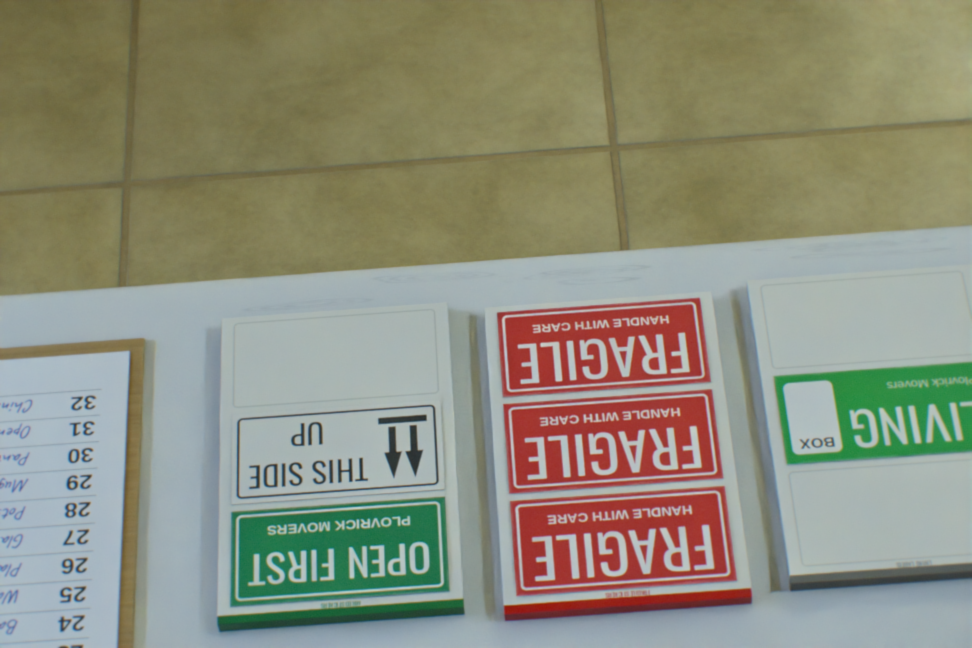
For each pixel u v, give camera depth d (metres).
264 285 1.182
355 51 2.265
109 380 1.149
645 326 1.146
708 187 2.147
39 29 2.304
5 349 1.164
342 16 2.293
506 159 2.179
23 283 2.124
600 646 1.056
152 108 2.237
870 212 2.120
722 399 1.120
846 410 1.112
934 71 2.212
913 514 1.078
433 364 1.141
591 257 1.183
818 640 1.052
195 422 1.137
